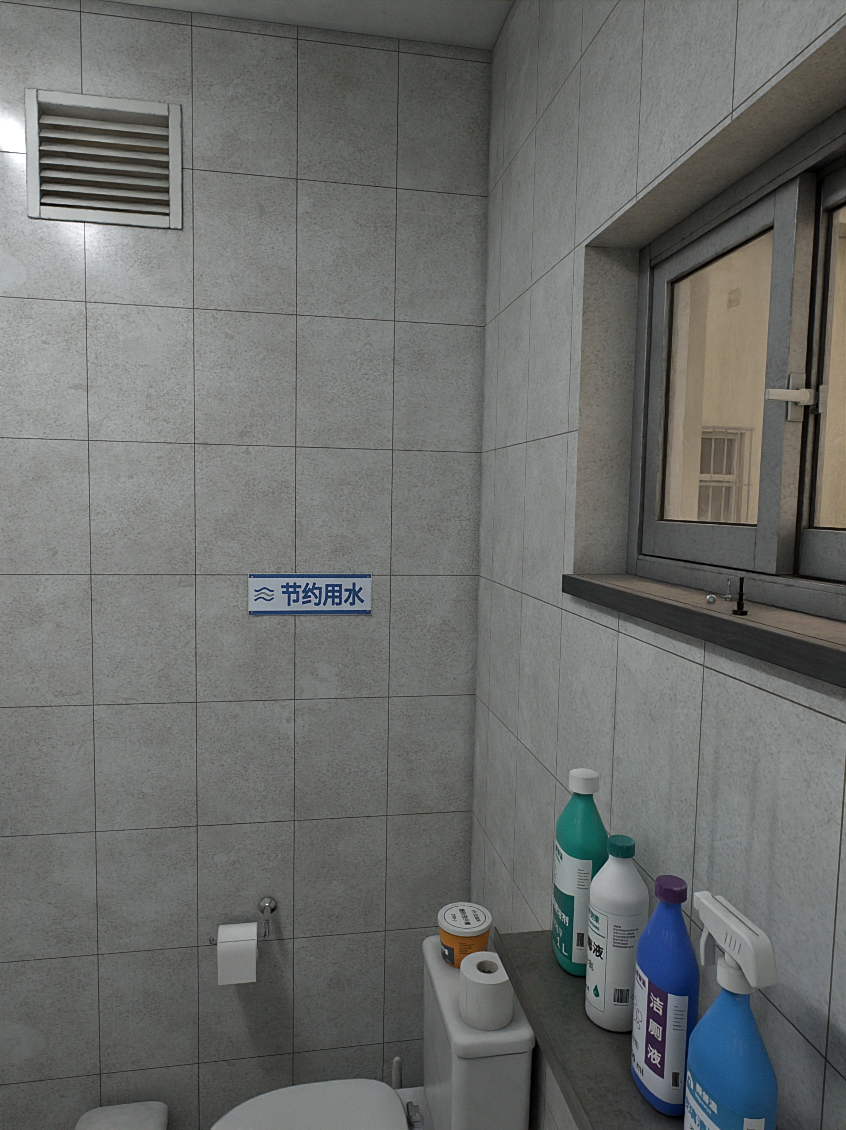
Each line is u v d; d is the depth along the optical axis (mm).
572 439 1390
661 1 1064
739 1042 687
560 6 1459
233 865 2018
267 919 1967
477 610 2075
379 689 2047
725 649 904
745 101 868
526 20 1667
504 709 1816
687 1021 799
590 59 1314
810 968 756
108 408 1864
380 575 2020
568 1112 1398
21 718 1891
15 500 1845
